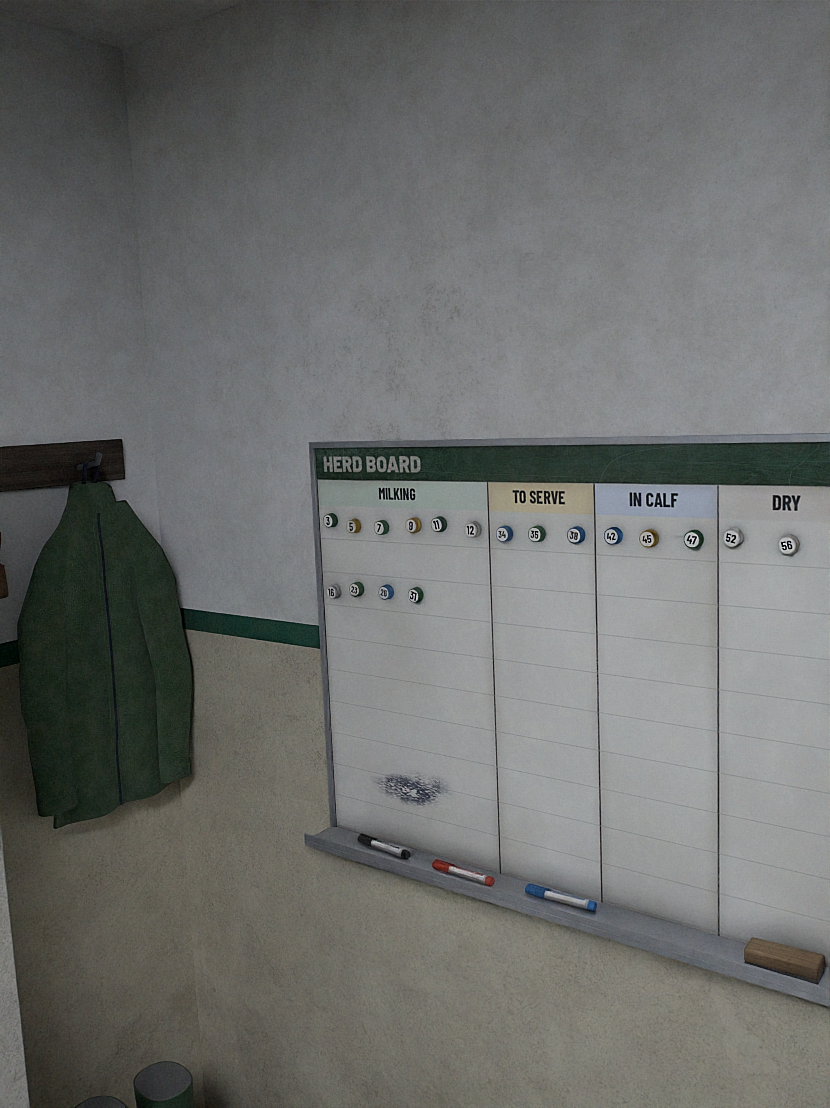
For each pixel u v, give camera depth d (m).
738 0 1.484
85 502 2.180
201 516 2.344
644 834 1.749
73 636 2.168
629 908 1.787
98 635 2.229
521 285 1.763
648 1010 1.809
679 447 1.616
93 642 2.210
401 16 1.835
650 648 1.694
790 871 1.602
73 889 2.302
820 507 1.499
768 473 1.538
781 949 1.587
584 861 1.830
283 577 2.211
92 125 2.239
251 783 2.367
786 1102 1.675
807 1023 1.635
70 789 2.179
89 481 2.230
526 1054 1.988
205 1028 2.604
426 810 2.038
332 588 2.088
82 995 2.336
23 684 2.096
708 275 1.566
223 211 2.169
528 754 1.871
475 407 1.854
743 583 1.584
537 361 1.764
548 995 1.937
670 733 1.694
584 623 1.763
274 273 2.105
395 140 1.879
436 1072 2.139
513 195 1.748
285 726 2.272
